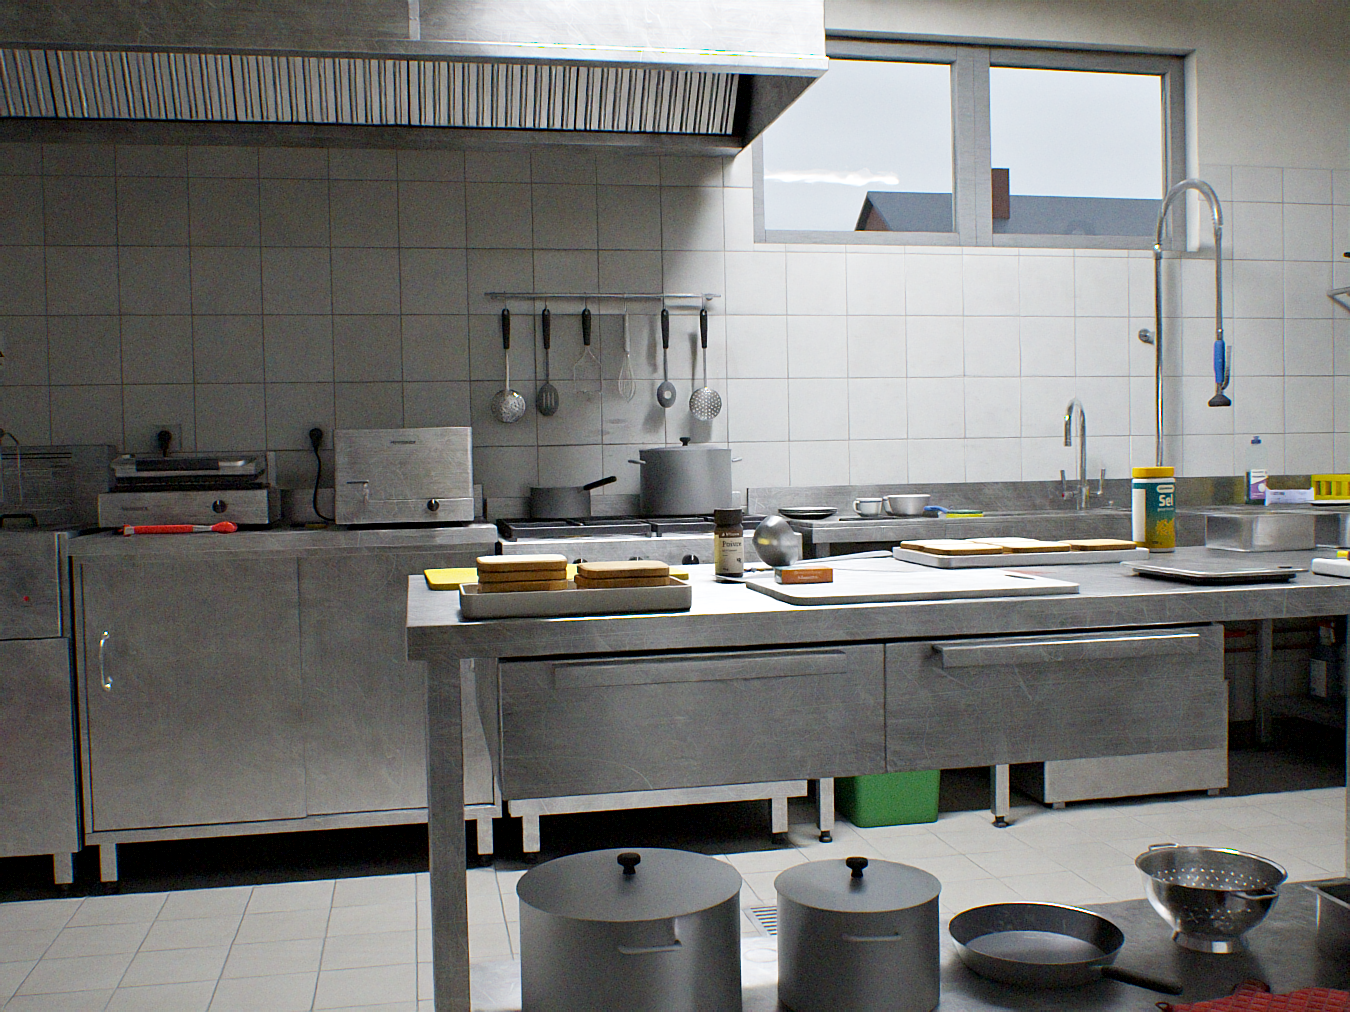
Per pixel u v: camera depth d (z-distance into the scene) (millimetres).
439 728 1487
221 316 3853
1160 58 4514
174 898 3203
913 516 4016
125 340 3801
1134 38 4415
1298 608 1671
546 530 3372
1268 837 3520
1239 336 4528
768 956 2151
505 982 2062
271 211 3870
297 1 2959
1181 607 1637
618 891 1792
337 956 2807
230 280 3854
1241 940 2128
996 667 1593
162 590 3210
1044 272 4372
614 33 3107
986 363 4342
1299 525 2253
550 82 3810
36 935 2951
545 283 4040
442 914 1495
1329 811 3755
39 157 3735
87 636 3178
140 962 2782
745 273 4166
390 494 3281
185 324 3833
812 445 4231
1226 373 3997
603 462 4097
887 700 1567
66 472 3656
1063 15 4360
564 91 3833
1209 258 4494
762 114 3783
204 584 3229
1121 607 1620
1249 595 1655
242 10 2936
